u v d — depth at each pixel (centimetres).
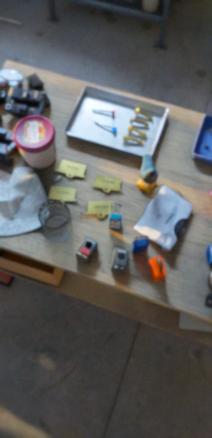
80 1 224.4
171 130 112.8
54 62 230.0
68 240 99.2
